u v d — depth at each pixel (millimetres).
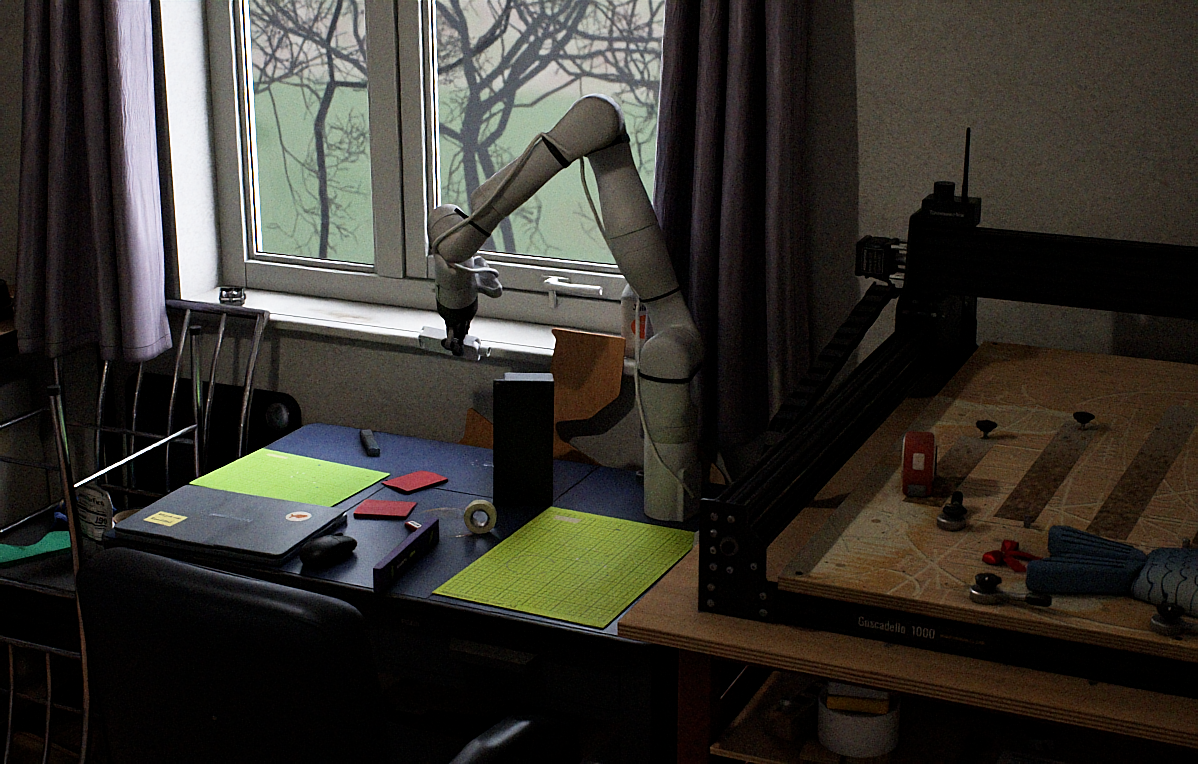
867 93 3140
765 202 3200
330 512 3119
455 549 3019
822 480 2292
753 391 3268
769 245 3104
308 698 2236
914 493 2222
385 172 3758
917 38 3078
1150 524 2139
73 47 3594
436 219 3093
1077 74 2986
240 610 2243
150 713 2375
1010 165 3072
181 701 2328
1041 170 3052
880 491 2243
